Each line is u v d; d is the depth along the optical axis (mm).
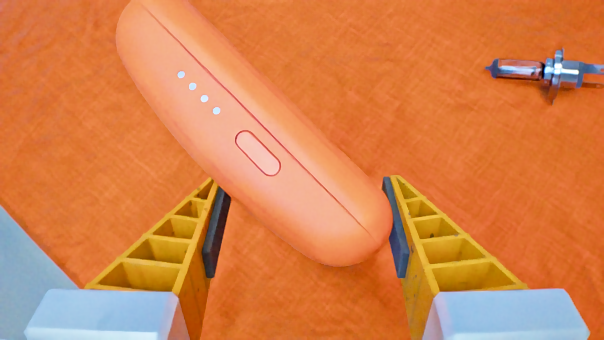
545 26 375
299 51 386
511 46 371
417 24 385
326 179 104
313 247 104
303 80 376
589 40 367
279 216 104
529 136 343
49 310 76
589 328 294
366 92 367
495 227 323
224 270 330
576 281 305
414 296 99
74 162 370
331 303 316
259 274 327
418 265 95
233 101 107
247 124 106
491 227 323
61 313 76
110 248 342
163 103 110
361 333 307
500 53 369
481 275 95
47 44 414
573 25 373
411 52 376
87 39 411
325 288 319
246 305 320
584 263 308
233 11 406
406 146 349
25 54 413
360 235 102
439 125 353
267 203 104
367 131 356
